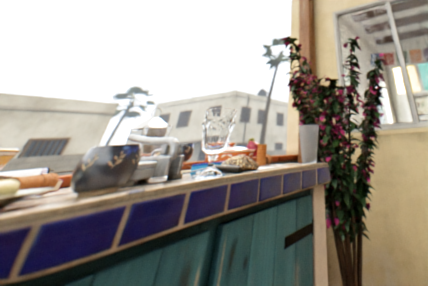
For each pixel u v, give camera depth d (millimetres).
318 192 957
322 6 2475
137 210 440
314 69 2072
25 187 522
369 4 2248
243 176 655
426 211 1384
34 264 339
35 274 339
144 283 444
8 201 375
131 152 507
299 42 2190
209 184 569
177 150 612
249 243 634
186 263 504
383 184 1523
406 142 1579
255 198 658
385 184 1519
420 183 1451
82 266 404
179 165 600
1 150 527
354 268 1059
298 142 1739
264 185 696
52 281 375
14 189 402
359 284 1053
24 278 330
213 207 555
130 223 428
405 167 1517
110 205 415
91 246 386
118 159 486
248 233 638
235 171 668
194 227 553
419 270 1296
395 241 1381
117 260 438
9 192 396
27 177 533
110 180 471
